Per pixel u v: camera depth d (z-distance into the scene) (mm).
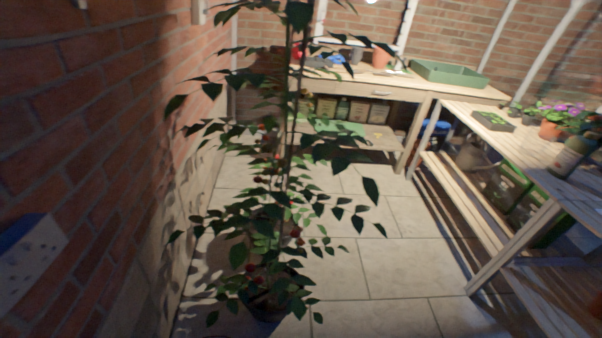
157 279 1016
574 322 1070
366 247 1733
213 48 1622
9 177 390
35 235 402
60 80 475
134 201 810
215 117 1917
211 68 1639
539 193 1371
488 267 1357
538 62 1819
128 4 660
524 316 1399
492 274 1325
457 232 1915
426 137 2114
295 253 878
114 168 688
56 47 459
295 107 664
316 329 1266
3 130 378
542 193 1355
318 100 2470
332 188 2198
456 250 1771
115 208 707
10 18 380
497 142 1424
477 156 1915
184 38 1106
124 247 754
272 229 621
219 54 900
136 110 781
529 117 1665
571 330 1049
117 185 708
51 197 476
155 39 844
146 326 913
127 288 772
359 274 1557
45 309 476
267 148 640
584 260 1386
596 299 1090
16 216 407
